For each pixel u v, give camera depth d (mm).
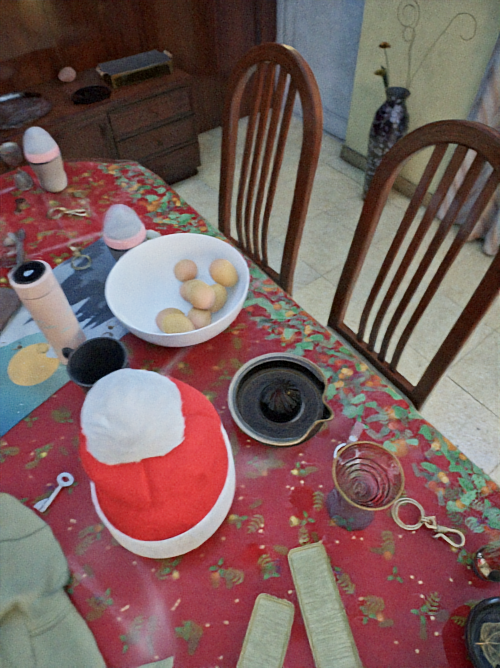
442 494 588
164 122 2079
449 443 631
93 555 551
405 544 551
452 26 1685
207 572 537
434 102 1914
